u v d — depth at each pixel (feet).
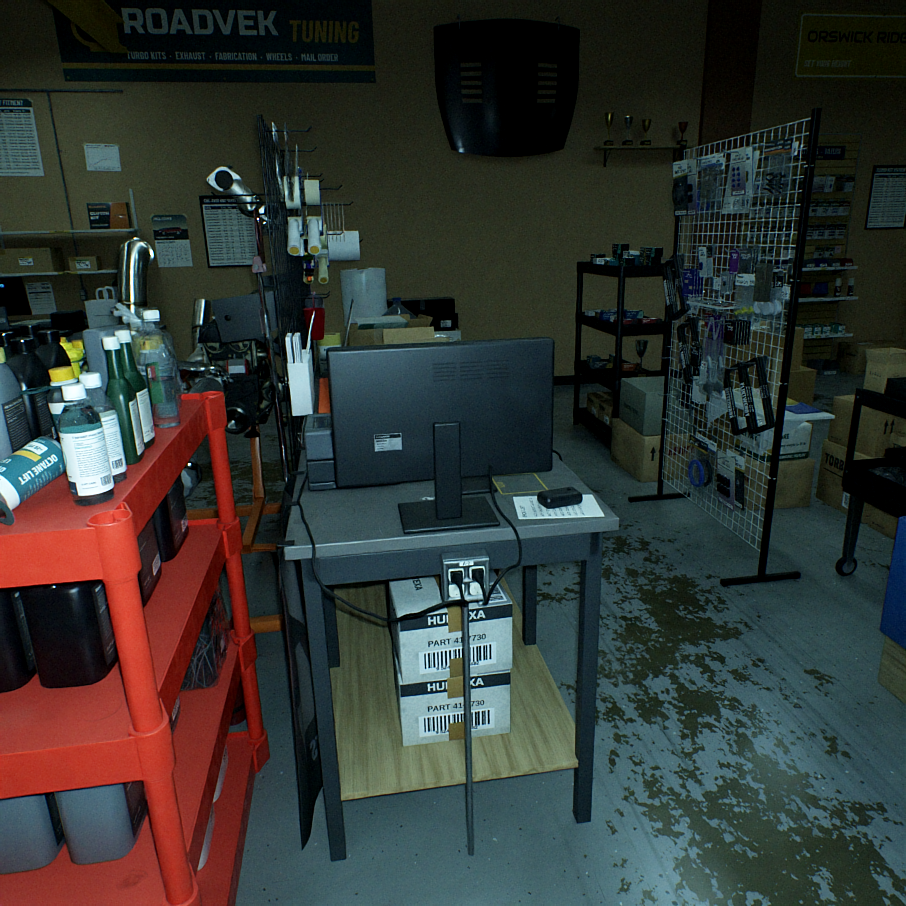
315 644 5.220
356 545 4.968
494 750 6.139
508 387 5.043
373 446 5.011
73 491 3.558
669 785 6.557
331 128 20.446
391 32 19.966
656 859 5.789
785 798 6.372
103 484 3.587
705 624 9.210
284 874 5.742
